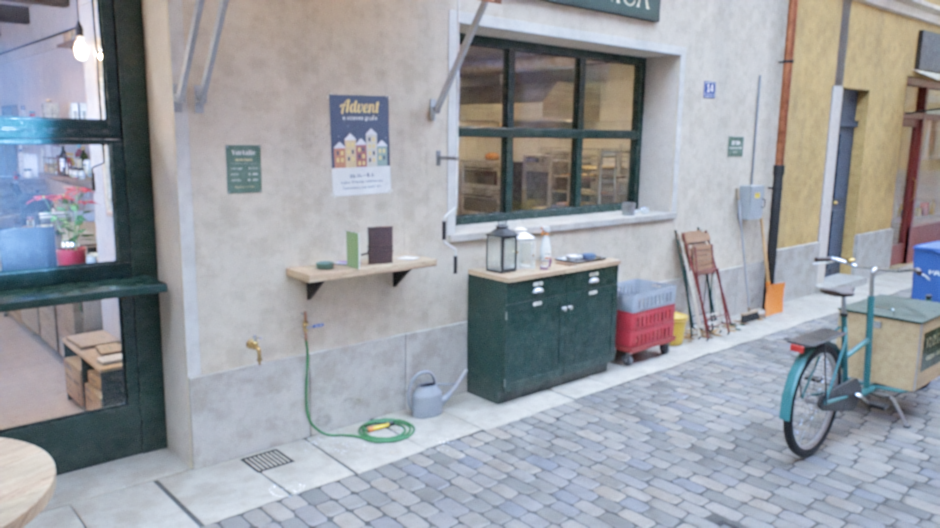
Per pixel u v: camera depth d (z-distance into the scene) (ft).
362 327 15.319
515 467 13.558
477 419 15.762
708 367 19.609
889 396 15.775
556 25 17.906
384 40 14.735
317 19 13.714
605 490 12.681
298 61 13.574
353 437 14.729
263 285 13.713
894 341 15.551
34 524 11.372
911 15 32.013
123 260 13.173
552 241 18.872
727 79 23.297
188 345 12.903
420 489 12.636
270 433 14.129
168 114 12.399
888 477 13.393
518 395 17.064
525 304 16.488
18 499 5.111
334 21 13.950
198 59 12.381
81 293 11.843
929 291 21.012
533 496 12.450
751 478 13.248
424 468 13.462
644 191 22.876
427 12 15.335
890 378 15.685
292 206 13.887
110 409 13.396
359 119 14.593
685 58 21.603
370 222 15.098
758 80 24.559
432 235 16.226
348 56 14.247
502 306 16.177
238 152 13.040
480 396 17.054
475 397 17.079
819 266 29.672
